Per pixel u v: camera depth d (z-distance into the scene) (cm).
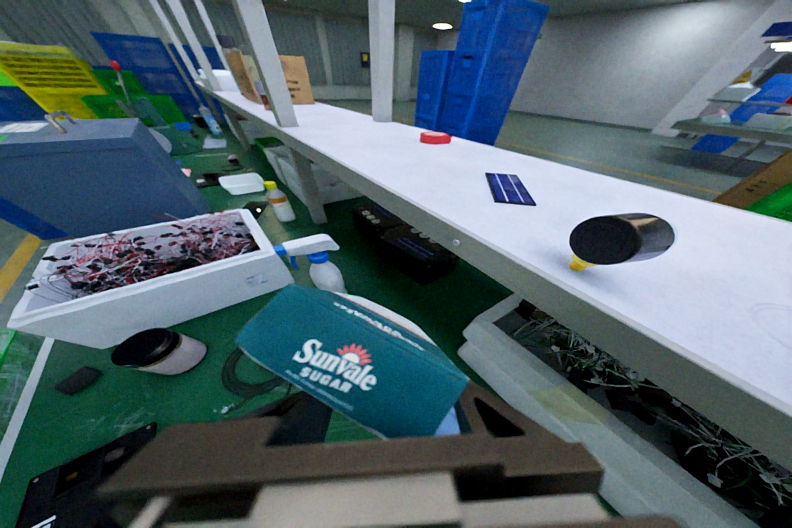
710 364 10.9
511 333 36.0
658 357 12.2
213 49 330.9
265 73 42.9
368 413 8.0
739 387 10.2
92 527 24.9
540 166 35.6
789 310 13.9
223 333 44.5
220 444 5.5
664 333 12.2
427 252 49.9
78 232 53.4
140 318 40.0
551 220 21.8
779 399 9.8
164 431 6.0
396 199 25.4
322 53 888.5
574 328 15.4
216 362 40.1
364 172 30.2
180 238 41.9
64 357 39.7
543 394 28.1
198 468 5.0
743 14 503.4
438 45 1070.1
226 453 5.3
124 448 29.3
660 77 629.9
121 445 30.3
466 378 8.4
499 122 283.5
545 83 831.6
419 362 8.5
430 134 45.9
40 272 38.4
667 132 651.8
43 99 262.3
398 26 939.3
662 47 603.9
